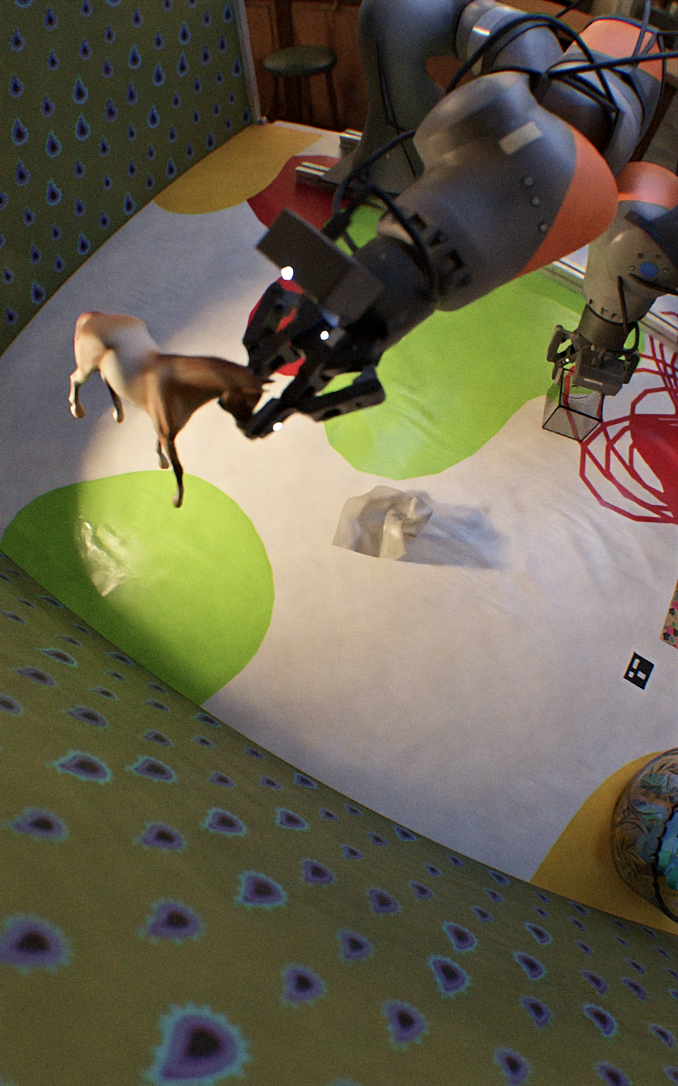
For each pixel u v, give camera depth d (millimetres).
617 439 723
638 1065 164
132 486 706
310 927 245
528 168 239
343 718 621
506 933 352
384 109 641
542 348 768
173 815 299
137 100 658
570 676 630
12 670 341
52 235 724
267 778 498
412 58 529
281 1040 136
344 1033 155
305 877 312
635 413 737
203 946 179
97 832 223
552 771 596
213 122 867
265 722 619
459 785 595
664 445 722
